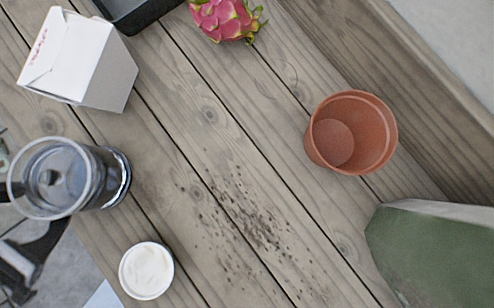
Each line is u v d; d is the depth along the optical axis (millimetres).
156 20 421
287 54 415
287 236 375
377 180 386
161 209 380
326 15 346
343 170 308
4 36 419
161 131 397
